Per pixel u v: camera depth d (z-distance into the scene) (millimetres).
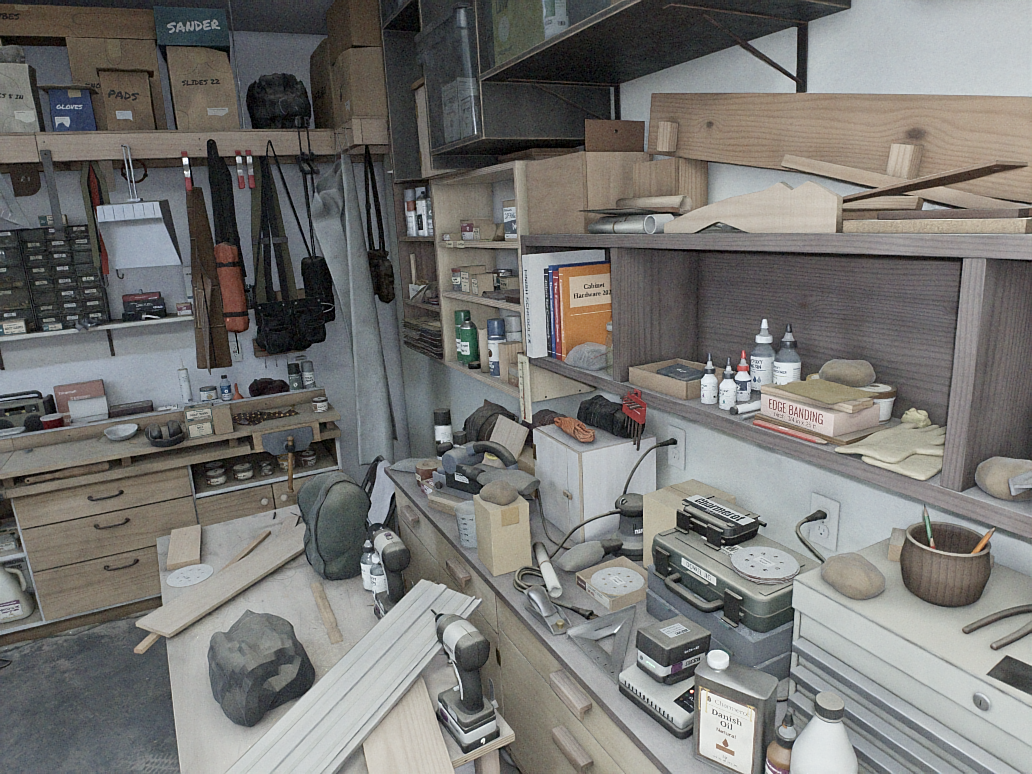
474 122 1796
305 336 3192
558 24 1401
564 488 1851
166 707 2545
